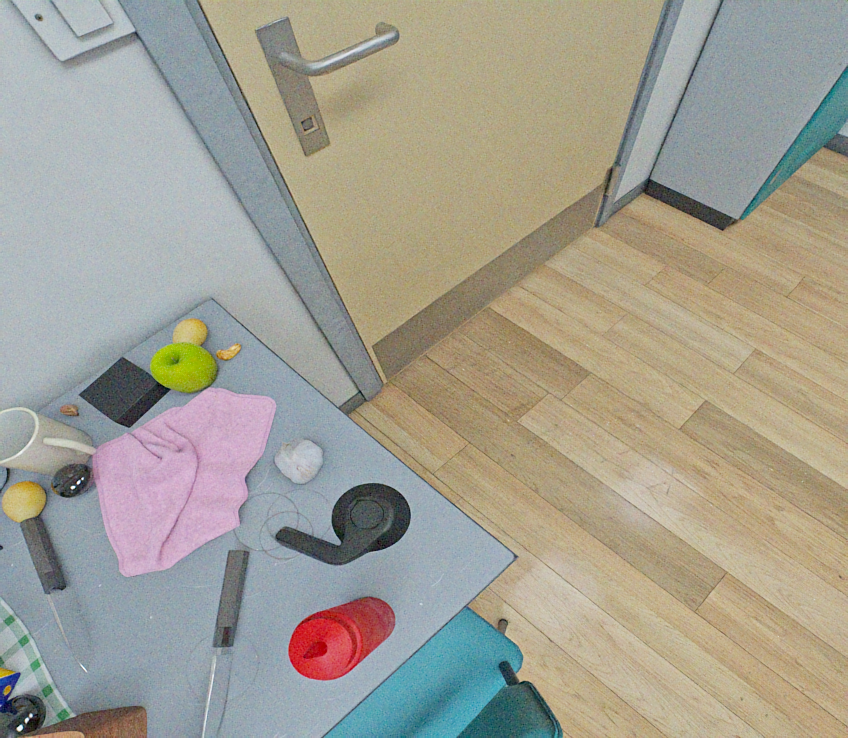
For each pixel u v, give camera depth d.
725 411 1.333
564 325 1.505
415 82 0.693
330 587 0.503
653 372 1.407
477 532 0.526
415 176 0.853
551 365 1.435
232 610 0.472
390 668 0.460
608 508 1.215
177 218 0.590
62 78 0.405
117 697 0.454
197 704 0.449
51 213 0.480
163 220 0.578
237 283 0.743
